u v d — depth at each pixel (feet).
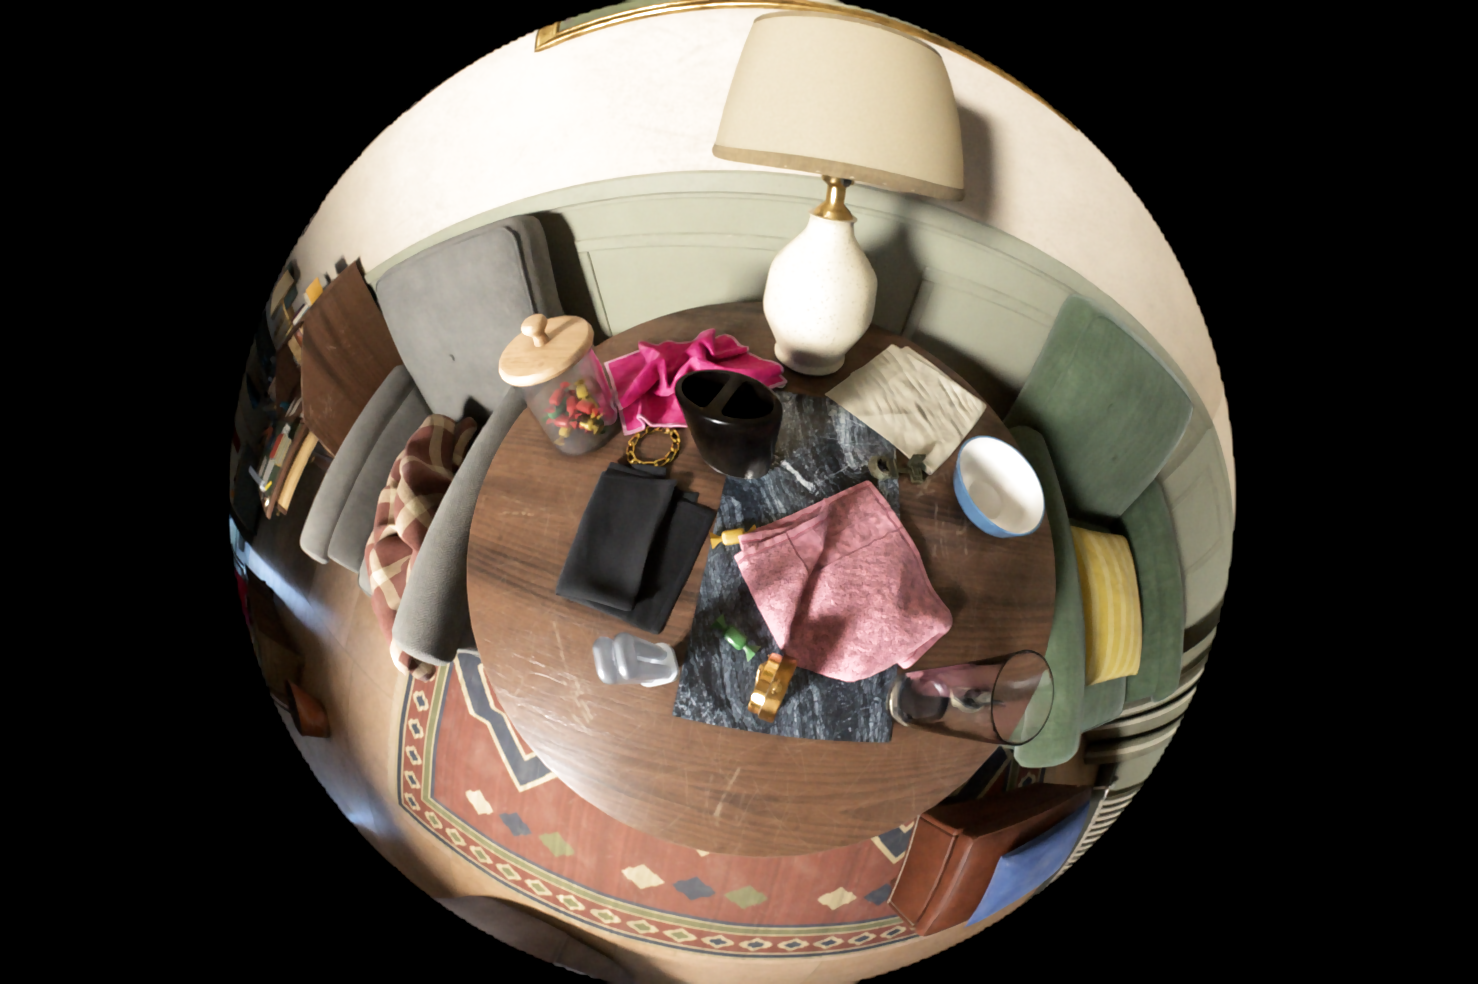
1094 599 1.445
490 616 1.035
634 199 1.680
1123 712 1.610
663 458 1.347
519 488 1.300
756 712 0.792
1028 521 1.087
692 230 1.880
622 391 1.502
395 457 2.436
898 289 1.956
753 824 0.730
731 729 0.887
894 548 1.111
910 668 0.954
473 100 0.694
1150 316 1.024
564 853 1.994
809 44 0.314
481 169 1.331
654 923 1.563
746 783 0.801
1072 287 1.332
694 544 1.178
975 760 0.764
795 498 1.260
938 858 1.382
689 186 1.568
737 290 2.249
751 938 1.456
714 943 1.401
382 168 0.797
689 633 1.034
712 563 1.142
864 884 1.813
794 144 0.591
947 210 1.341
